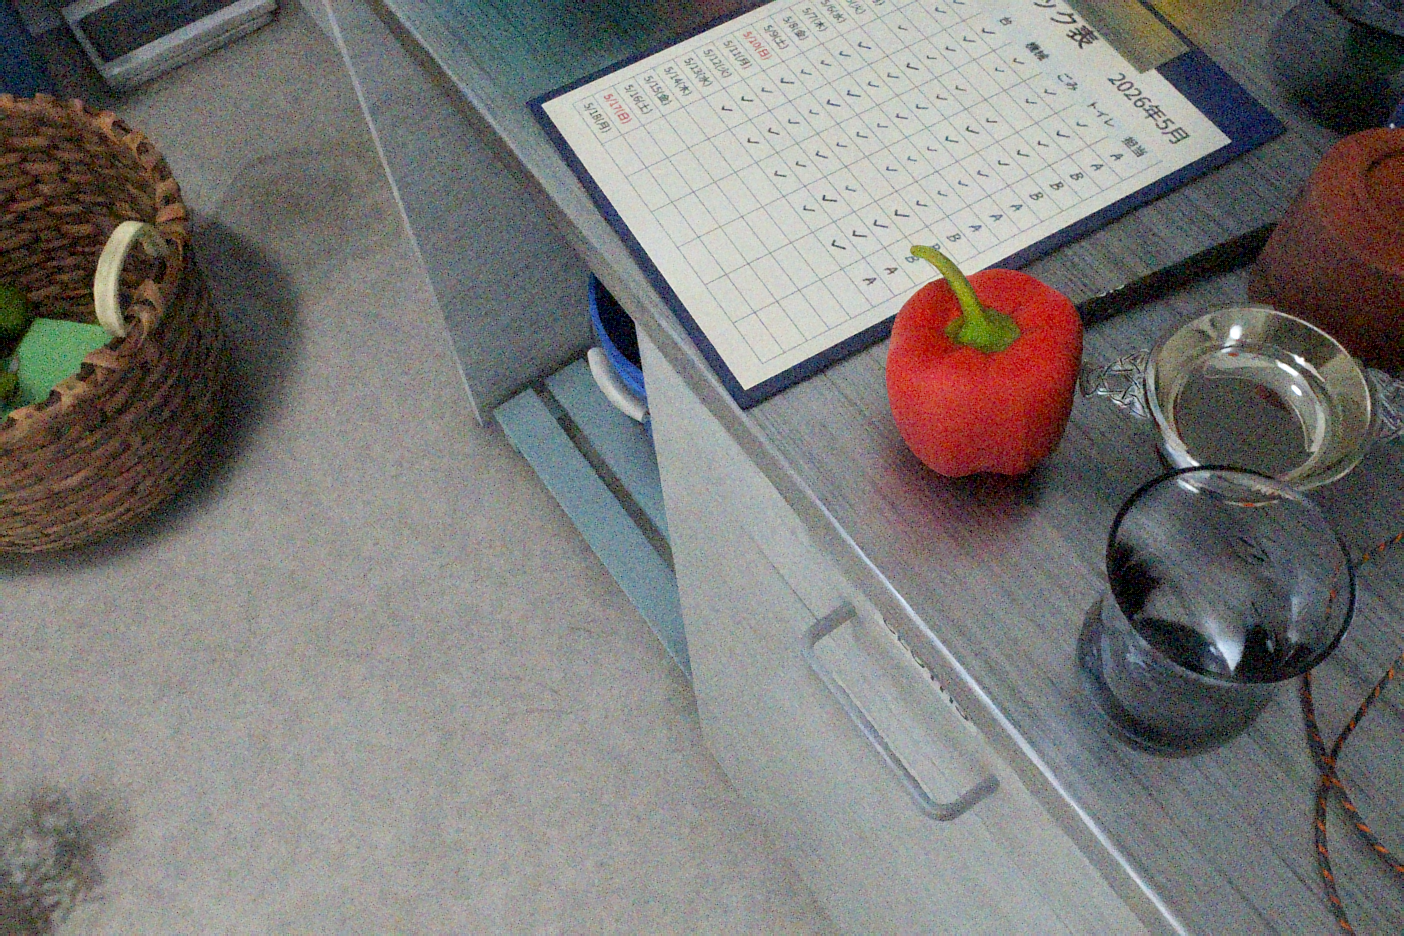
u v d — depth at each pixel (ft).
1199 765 1.678
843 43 2.330
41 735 4.792
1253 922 1.582
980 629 1.785
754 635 2.937
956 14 2.350
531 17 2.424
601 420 5.161
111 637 4.970
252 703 4.808
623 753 4.638
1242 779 1.666
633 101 2.288
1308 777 1.663
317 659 4.879
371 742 4.710
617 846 4.479
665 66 2.326
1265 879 1.605
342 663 4.866
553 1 2.441
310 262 5.816
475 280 4.681
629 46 2.372
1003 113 2.227
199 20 6.434
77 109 4.849
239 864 4.521
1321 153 2.161
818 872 3.828
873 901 3.376
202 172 6.117
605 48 2.373
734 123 2.250
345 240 5.867
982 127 2.214
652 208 2.167
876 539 1.861
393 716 4.753
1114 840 1.638
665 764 4.611
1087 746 1.698
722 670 3.454
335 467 5.286
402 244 5.837
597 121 2.270
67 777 4.708
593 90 2.307
